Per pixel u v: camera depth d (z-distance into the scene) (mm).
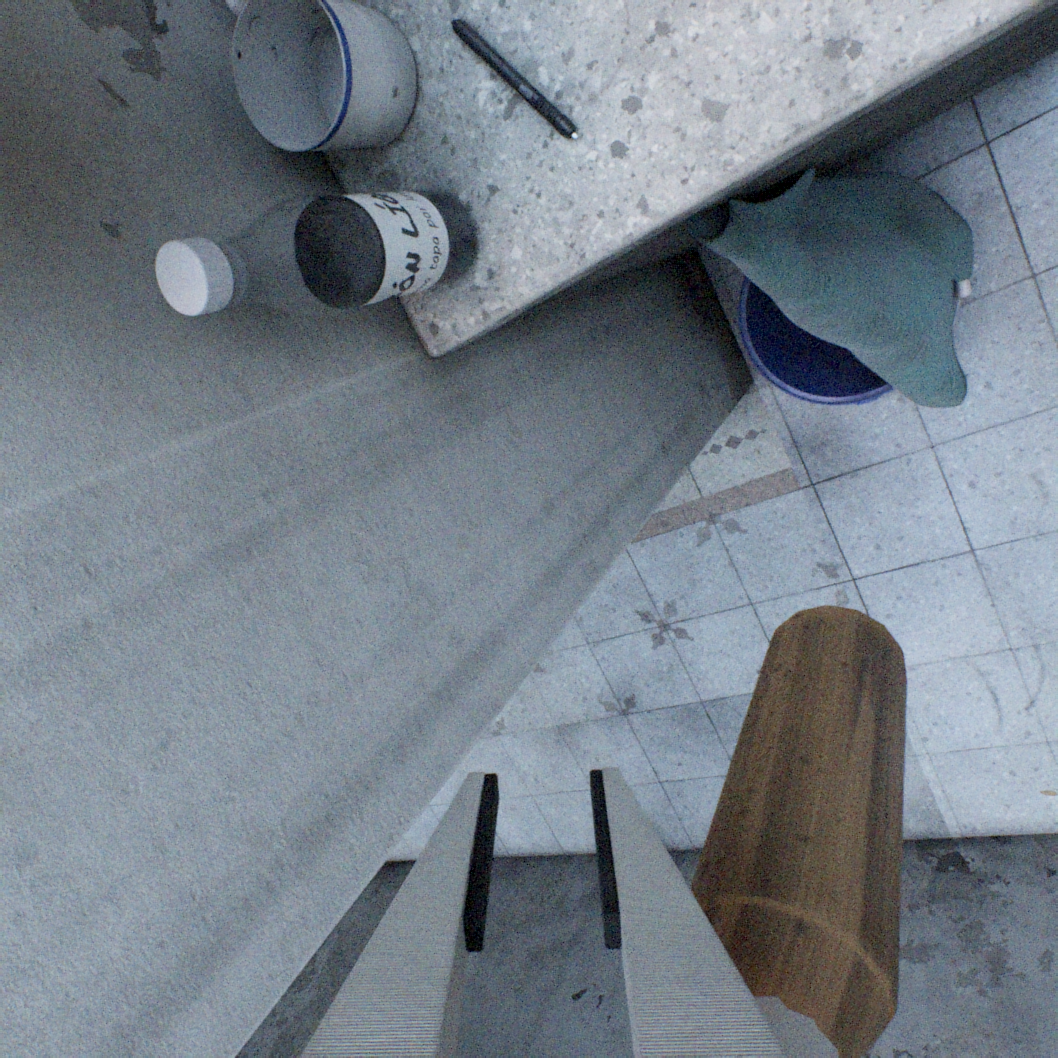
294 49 475
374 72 435
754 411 1321
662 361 967
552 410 698
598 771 116
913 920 1363
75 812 295
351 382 494
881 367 909
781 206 722
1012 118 1005
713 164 422
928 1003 1216
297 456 439
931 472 1231
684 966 76
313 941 359
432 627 488
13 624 297
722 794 126
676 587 1539
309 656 405
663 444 888
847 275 737
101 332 363
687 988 73
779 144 404
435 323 546
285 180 499
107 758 310
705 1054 66
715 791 1714
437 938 82
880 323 808
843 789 115
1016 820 1412
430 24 460
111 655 323
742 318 1030
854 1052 92
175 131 436
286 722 382
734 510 1414
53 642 306
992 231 1064
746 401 1320
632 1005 74
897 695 144
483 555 552
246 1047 1934
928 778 1459
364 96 435
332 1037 70
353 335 509
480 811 108
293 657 397
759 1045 66
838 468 1296
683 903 85
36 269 346
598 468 738
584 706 1788
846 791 115
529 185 473
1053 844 1368
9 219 343
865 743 126
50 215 359
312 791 382
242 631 377
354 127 447
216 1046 311
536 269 494
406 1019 72
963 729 1386
